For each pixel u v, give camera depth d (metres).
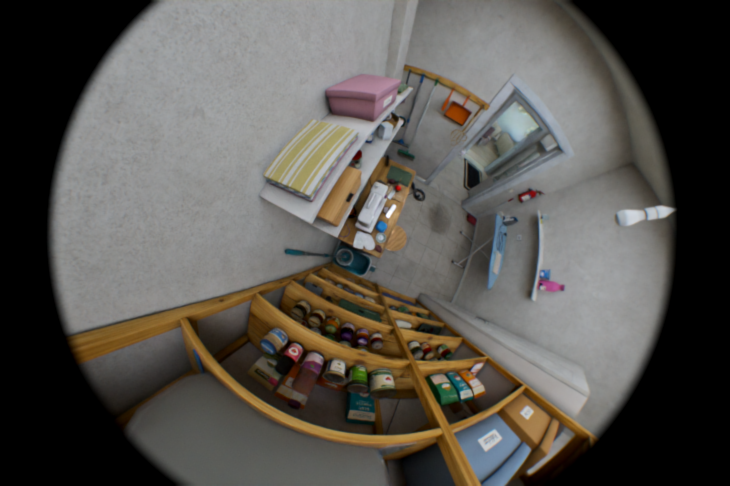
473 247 1.857
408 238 1.941
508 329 0.494
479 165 2.239
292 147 0.257
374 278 1.855
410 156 1.589
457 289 1.803
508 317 0.585
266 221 0.374
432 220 1.987
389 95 0.275
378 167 1.294
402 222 1.976
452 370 0.291
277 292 0.623
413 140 1.334
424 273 1.864
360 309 0.889
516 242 0.886
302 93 0.185
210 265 0.169
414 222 1.978
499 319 0.691
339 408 0.179
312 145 0.262
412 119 1.017
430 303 1.424
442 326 0.910
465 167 2.186
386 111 0.341
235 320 0.272
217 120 0.065
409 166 1.891
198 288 0.124
